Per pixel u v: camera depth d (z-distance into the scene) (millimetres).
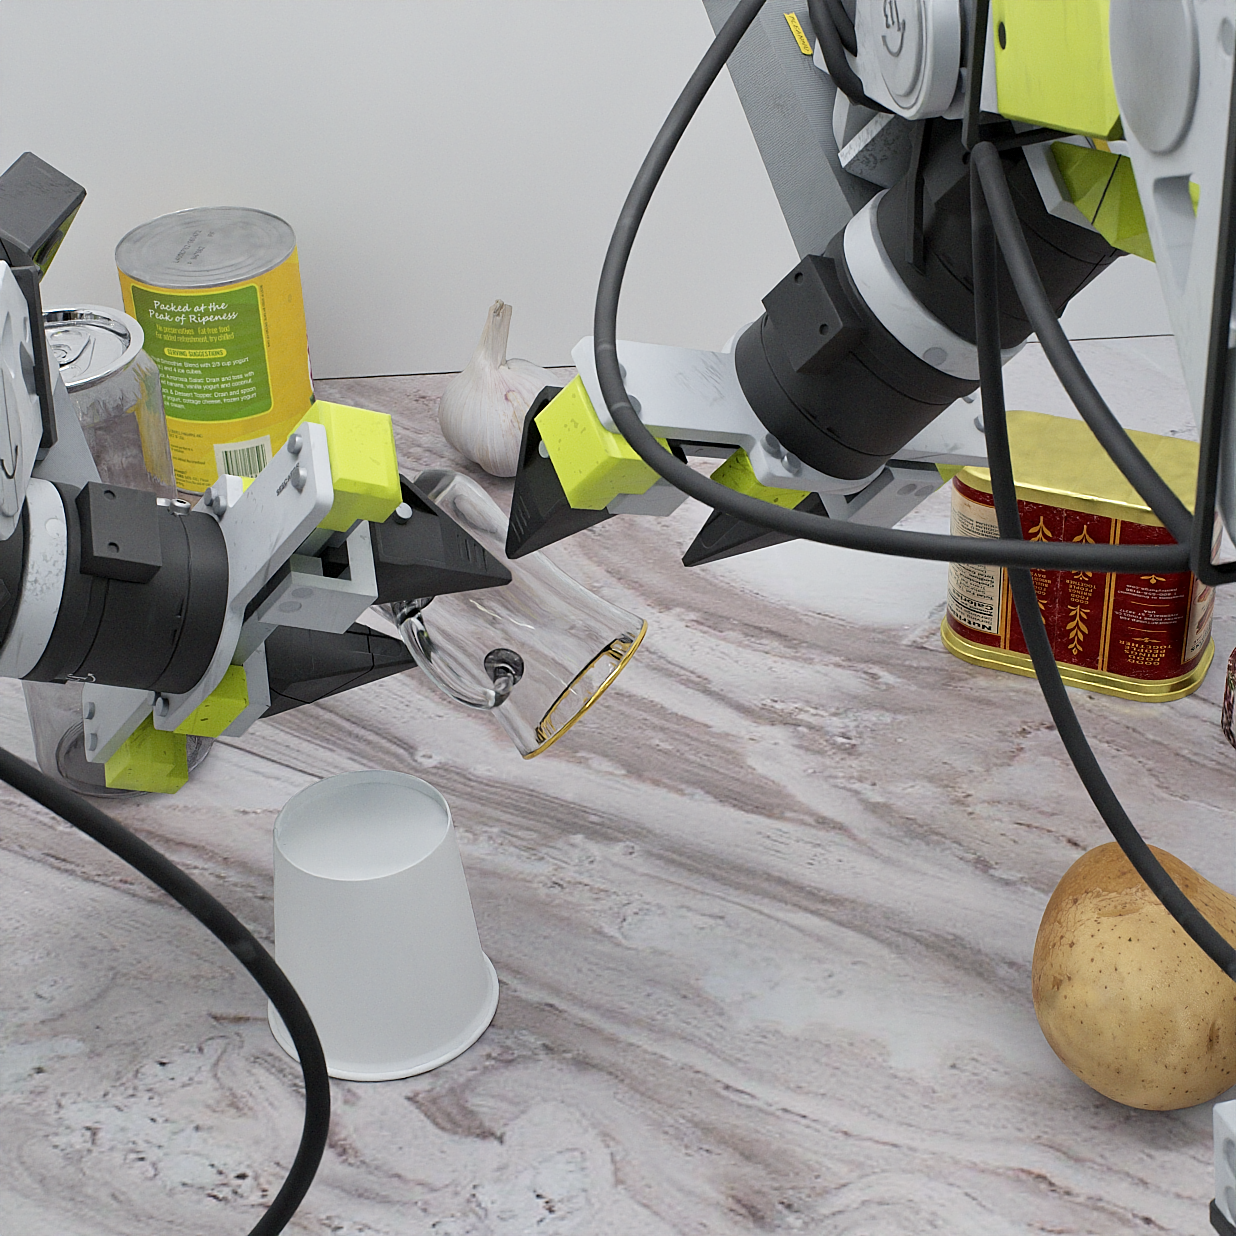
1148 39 444
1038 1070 778
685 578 1015
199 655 716
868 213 662
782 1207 736
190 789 912
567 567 1025
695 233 1131
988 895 847
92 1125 774
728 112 1099
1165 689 932
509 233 1128
